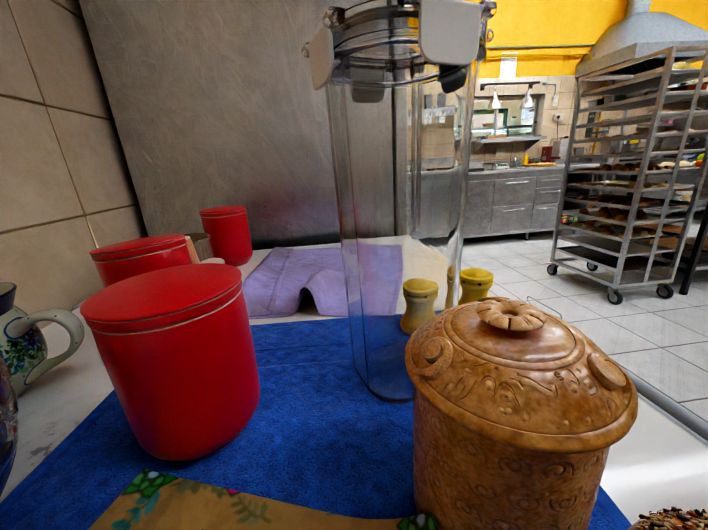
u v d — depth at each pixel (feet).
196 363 0.564
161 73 2.164
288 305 1.395
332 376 0.896
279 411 0.780
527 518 0.354
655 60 12.101
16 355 0.842
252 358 0.706
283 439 0.699
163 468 0.648
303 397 0.822
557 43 12.346
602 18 12.277
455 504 0.400
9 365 0.826
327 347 1.039
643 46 10.361
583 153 13.953
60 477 0.644
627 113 7.649
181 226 2.507
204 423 0.603
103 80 2.133
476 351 0.371
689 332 5.844
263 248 2.655
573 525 0.364
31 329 0.903
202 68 2.186
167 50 2.127
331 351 1.016
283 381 0.888
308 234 2.668
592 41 12.500
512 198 11.733
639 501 0.548
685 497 0.551
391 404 0.780
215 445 0.634
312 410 0.776
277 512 0.546
